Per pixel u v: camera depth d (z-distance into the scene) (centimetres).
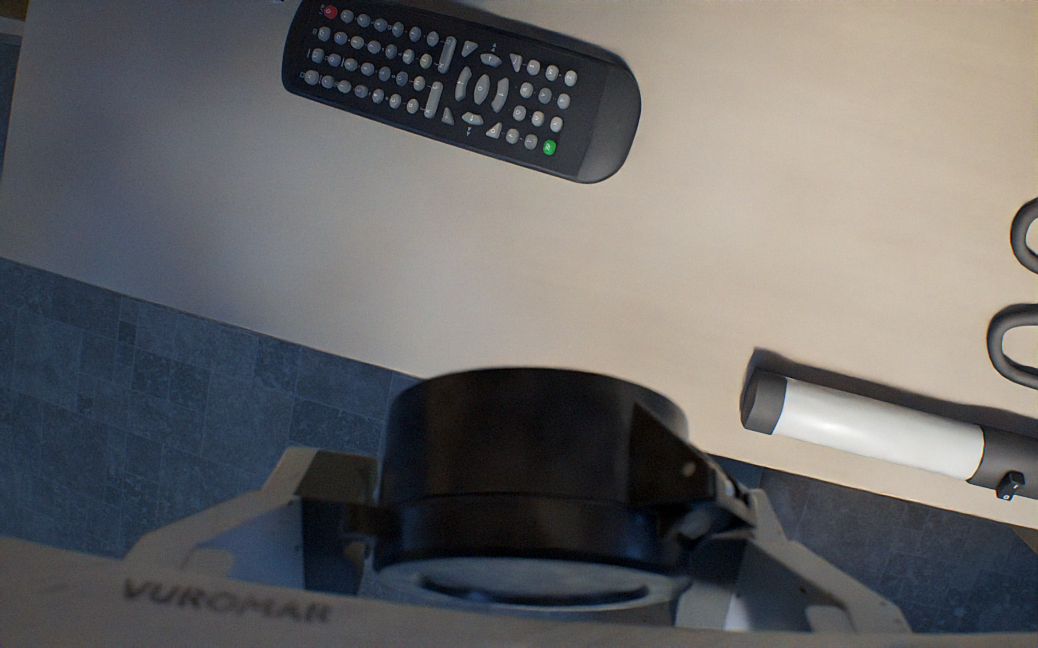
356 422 143.0
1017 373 38.5
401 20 40.5
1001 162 38.0
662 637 8.0
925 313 39.8
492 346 43.8
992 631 129.0
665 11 39.9
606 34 40.6
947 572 129.1
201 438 148.9
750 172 40.3
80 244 47.3
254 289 45.7
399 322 44.5
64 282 149.8
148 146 45.6
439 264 43.7
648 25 40.2
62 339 151.6
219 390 146.8
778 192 40.2
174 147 45.4
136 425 151.2
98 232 47.0
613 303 42.4
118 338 149.2
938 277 39.4
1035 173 37.8
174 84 44.8
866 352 40.6
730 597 11.7
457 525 9.6
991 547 127.2
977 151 38.2
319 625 7.6
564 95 39.4
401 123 41.3
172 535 9.9
